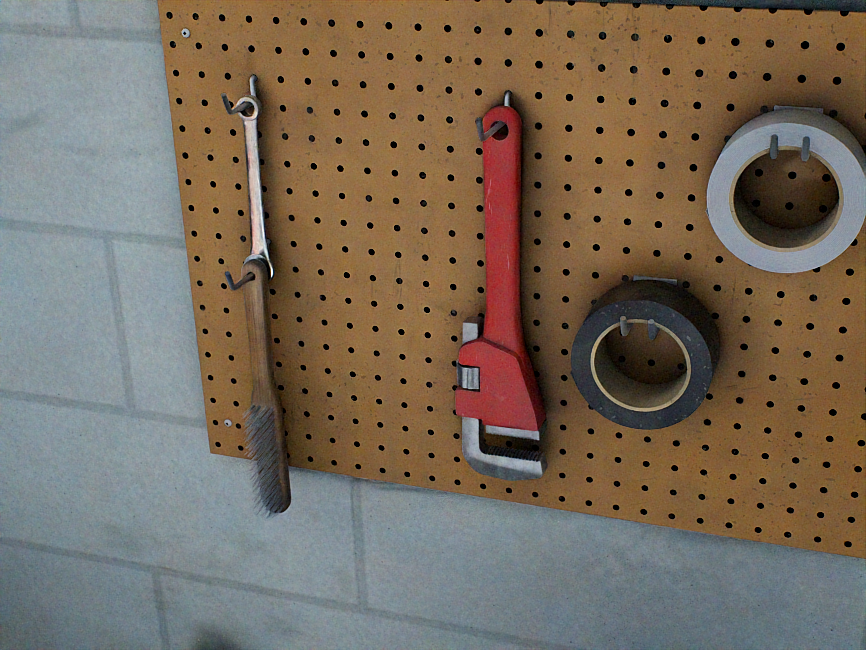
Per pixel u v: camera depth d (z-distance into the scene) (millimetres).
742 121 1011
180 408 1346
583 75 1037
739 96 1004
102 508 1443
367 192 1145
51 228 1303
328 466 1287
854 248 1024
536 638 1320
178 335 1307
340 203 1158
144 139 1223
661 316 1041
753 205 1036
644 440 1158
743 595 1218
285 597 1409
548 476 1207
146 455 1389
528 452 1170
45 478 1453
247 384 1277
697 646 1259
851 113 982
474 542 1295
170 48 1149
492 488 1233
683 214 1058
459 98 1080
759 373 1095
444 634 1358
